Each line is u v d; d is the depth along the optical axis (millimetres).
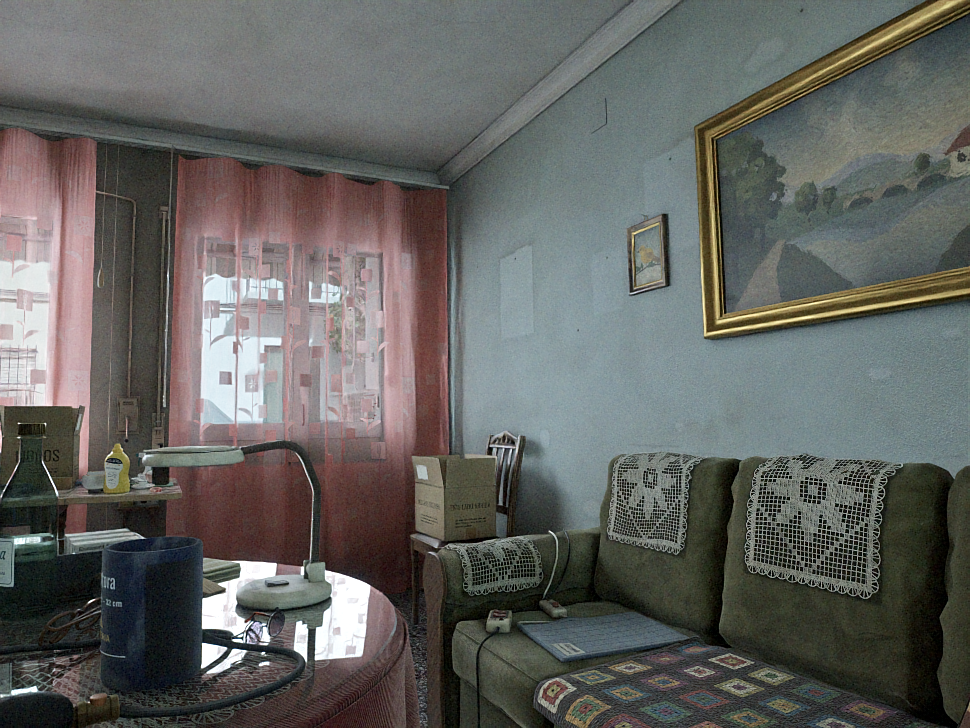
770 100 2000
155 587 655
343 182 3862
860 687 1316
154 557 658
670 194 2422
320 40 2745
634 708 1290
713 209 2196
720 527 1727
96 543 1033
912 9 1596
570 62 2913
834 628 1366
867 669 1289
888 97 1681
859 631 1315
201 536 3383
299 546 3647
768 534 1556
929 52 1589
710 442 2220
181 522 3376
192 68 2938
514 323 3451
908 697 1213
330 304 3742
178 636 665
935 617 1237
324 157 3944
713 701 1313
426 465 3189
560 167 3091
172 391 3380
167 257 3583
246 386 3619
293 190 3754
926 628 1235
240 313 3616
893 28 1648
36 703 515
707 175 2227
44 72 2931
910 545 1269
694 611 1726
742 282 2101
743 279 2097
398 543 3798
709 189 2220
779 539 1524
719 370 2193
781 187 1974
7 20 2539
